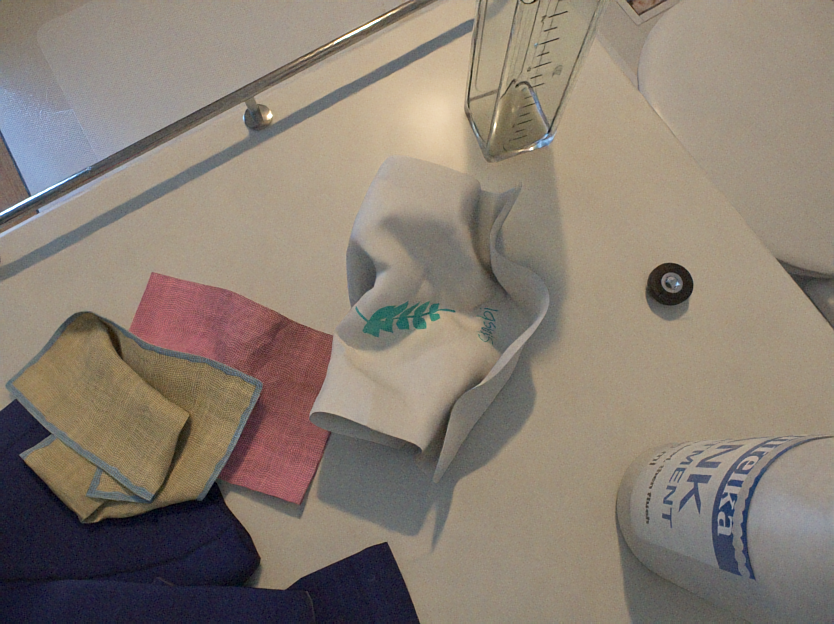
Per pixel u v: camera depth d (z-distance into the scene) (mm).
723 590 215
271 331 333
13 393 333
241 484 322
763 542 187
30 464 303
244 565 303
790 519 182
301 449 331
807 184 717
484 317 350
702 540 220
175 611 287
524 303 333
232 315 336
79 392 329
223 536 308
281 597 292
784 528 183
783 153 728
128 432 317
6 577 304
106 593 290
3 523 302
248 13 1363
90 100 1310
